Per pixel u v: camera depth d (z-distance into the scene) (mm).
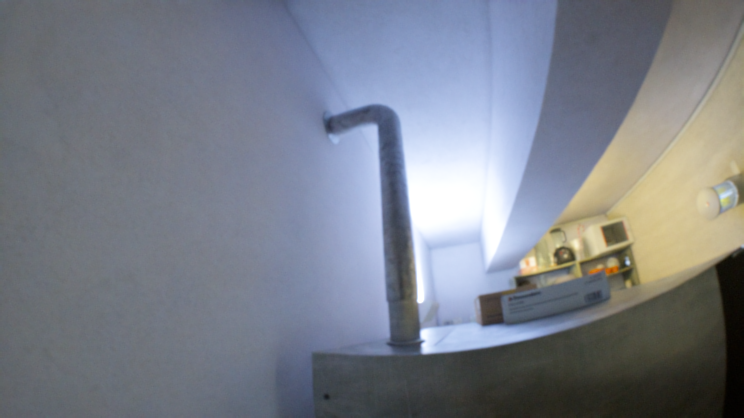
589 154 761
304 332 510
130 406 119
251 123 470
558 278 2574
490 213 1858
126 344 154
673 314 196
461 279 2982
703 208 681
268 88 538
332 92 950
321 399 331
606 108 546
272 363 386
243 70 449
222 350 294
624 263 2093
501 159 1178
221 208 367
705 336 142
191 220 303
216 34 361
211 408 227
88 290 128
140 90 218
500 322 762
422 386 302
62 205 112
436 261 3180
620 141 1317
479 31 770
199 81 331
